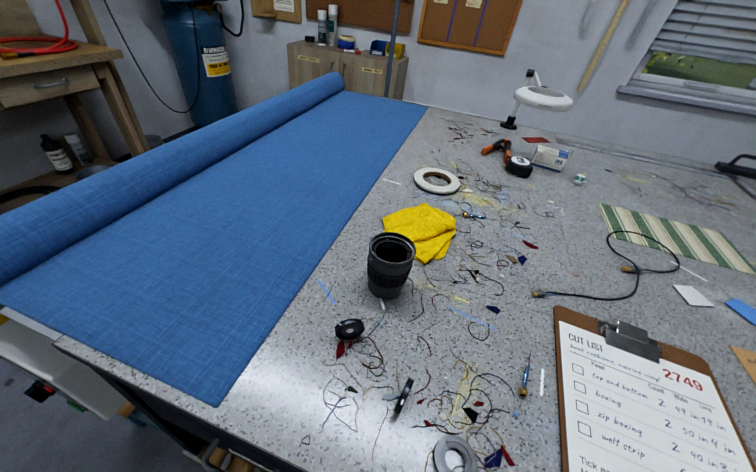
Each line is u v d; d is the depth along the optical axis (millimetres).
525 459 354
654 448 372
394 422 371
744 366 477
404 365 427
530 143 1128
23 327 507
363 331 444
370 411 378
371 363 425
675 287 596
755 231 795
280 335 445
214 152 785
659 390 430
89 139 1986
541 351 465
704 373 458
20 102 1326
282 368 408
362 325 432
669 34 1696
